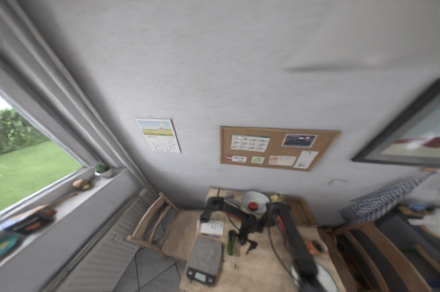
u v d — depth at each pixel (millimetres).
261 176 960
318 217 1248
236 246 764
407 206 834
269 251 739
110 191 943
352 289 757
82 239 794
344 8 145
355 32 126
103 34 509
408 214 815
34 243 596
